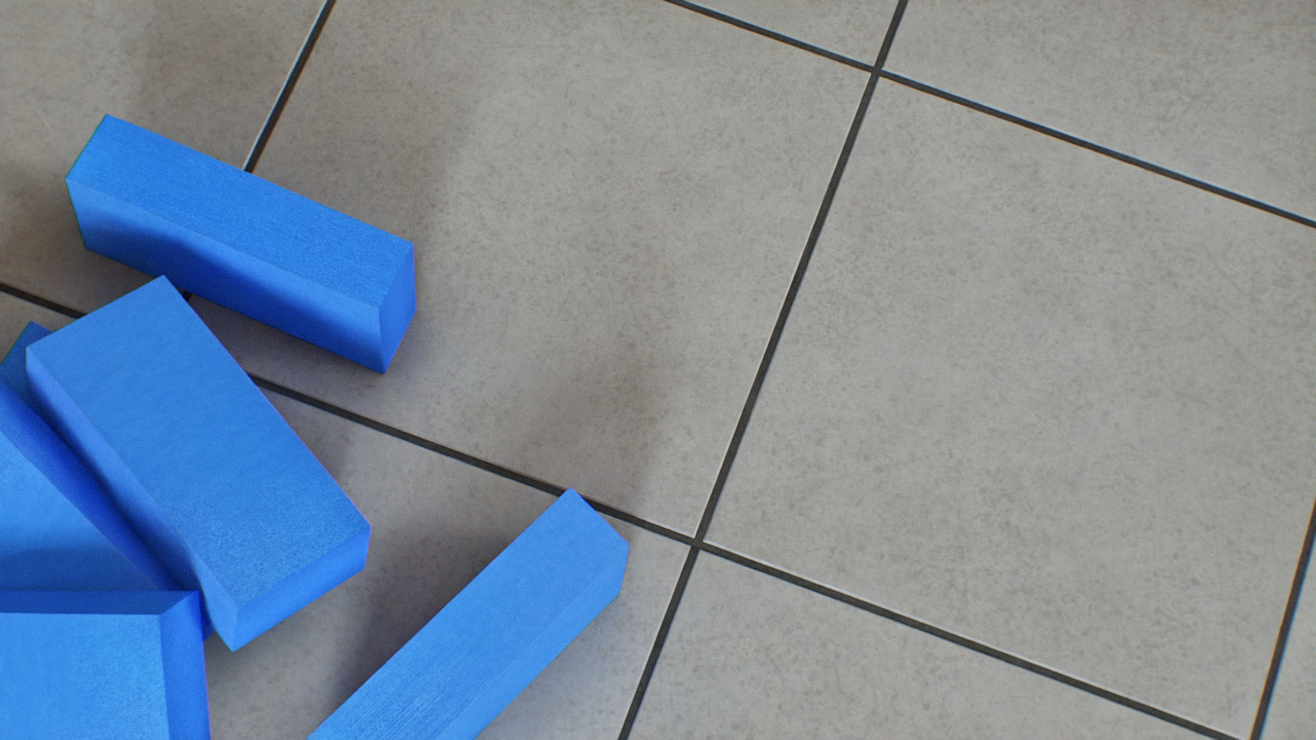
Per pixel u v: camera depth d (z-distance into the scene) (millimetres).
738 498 1462
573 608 1354
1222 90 1590
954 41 1591
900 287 1522
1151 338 1519
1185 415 1501
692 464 1469
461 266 1509
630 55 1573
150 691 1278
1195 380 1510
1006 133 1568
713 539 1452
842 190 1545
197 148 1529
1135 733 1422
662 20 1584
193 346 1379
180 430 1347
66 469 1358
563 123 1551
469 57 1565
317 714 1396
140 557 1342
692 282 1515
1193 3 1614
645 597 1435
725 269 1519
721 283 1515
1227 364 1516
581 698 1410
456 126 1546
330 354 1482
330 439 1460
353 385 1475
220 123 1536
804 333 1506
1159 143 1572
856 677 1424
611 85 1564
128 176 1421
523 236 1519
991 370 1504
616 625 1427
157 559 1354
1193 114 1582
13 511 1339
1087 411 1498
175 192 1419
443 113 1549
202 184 1422
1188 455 1491
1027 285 1528
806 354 1501
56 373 1352
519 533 1445
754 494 1464
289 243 1410
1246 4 1616
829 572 1448
